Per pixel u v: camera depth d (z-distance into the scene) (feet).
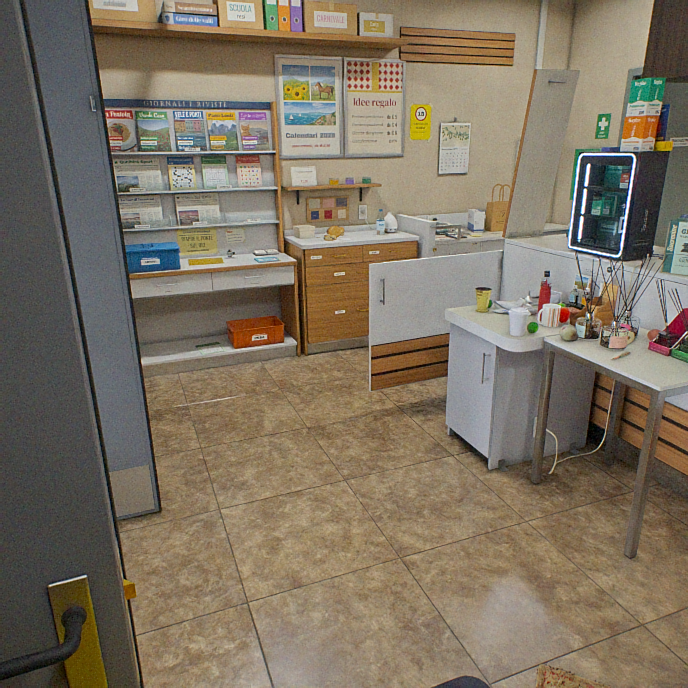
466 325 9.544
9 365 2.015
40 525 2.229
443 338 12.100
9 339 1.990
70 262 2.100
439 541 7.981
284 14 13.147
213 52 13.584
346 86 14.913
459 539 8.017
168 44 13.199
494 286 12.332
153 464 8.408
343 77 14.860
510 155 17.382
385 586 7.185
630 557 7.598
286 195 15.237
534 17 16.314
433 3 15.144
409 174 16.354
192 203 14.247
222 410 12.041
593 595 7.019
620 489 9.135
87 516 2.288
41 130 1.873
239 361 14.609
